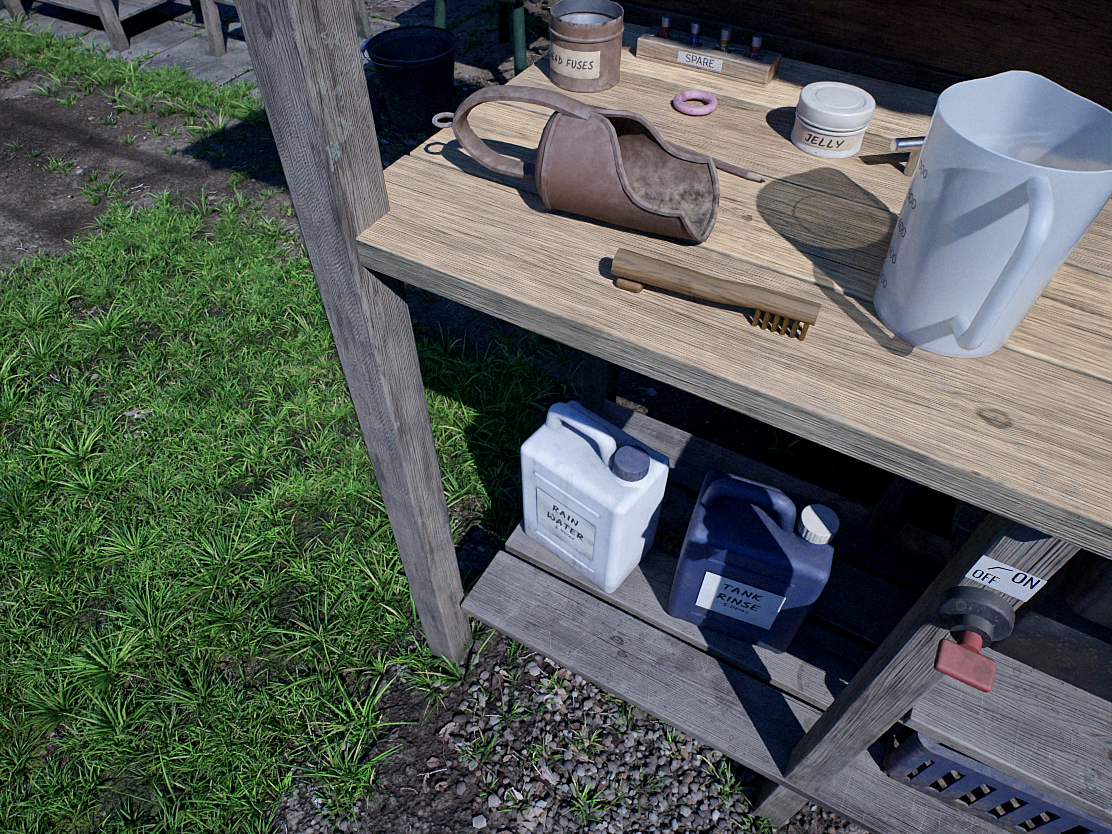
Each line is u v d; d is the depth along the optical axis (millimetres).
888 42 743
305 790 1094
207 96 2614
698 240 548
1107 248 570
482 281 537
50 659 1207
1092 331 504
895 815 897
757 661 1032
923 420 449
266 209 2126
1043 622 656
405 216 593
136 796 1049
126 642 1207
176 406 1595
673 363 488
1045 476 420
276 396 1630
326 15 462
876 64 763
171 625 1228
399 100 2330
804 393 464
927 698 690
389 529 1401
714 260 555
